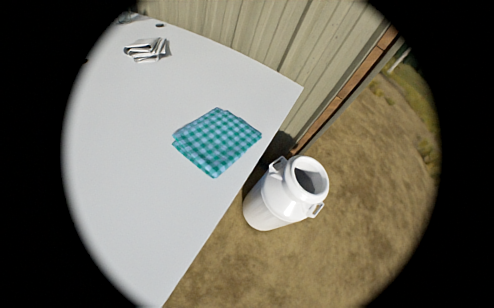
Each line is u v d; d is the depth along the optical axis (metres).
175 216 0.252
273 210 0.705
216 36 0.781
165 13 0.763
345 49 0.557
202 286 0.759
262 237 1.035
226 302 0.741
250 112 0.462
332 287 0.933
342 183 1.556
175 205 0.263
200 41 0.669
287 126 1.001
